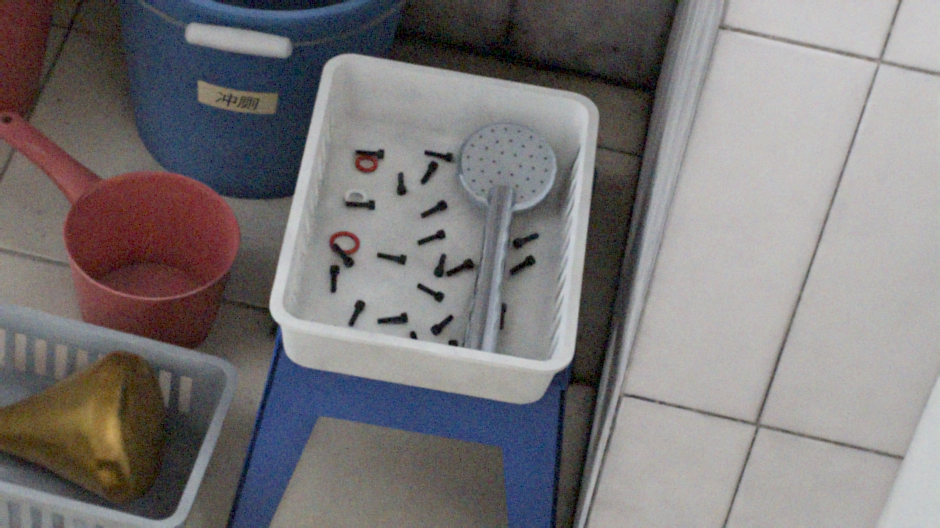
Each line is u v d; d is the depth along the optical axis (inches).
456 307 71.01
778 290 60.69
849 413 63.42
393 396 70.43
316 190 72.39
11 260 82.98
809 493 65.97
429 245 72.62
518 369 66.81
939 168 56.83
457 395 70.15
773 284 60.57
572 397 81.87
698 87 58.23
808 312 61.05
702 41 61.64
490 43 93.01
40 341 80.65
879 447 64.14
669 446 65.69
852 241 59.03
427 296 71.16
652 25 90.88
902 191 57.56
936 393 61.38
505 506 78.28
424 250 72.45
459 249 72.66
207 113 82.78
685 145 58.33
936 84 55.07
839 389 62.84
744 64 55.71
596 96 92.57
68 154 81.19
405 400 70.49
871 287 60.01
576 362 82.99
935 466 59.24
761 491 66.29
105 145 87.39
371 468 78.67
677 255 60.49
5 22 81.84
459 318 70.72
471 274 72.01
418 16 92.74
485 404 70.26
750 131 57.12
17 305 76.90
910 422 63.22
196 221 81.92
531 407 70.15
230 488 77.41
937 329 60.61
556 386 69.55
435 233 73.00
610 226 87.79
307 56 80.36
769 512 66.86
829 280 60.11
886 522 64.69
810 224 58.88
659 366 63.50
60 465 74.45
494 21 92.20
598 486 67.49
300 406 71.07
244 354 81.39
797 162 57.53
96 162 86.74
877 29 54.28
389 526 77.14
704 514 67.45
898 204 57.88
